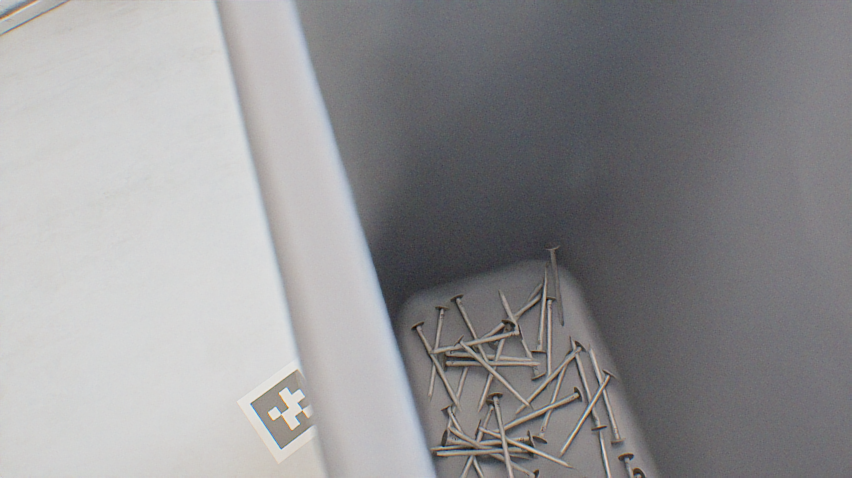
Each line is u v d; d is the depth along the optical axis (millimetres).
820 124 253
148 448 438
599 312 475
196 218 513
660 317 399
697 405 380
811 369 284
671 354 396
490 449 427
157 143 539
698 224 343
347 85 249
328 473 80
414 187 355
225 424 449
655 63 316
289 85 102
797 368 293
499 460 447
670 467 425
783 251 288
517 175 381
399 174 336
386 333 87
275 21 108
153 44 582
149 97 558
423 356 475
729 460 359
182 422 447
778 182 282
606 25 289
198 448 441
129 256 496
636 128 355
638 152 368
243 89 103
